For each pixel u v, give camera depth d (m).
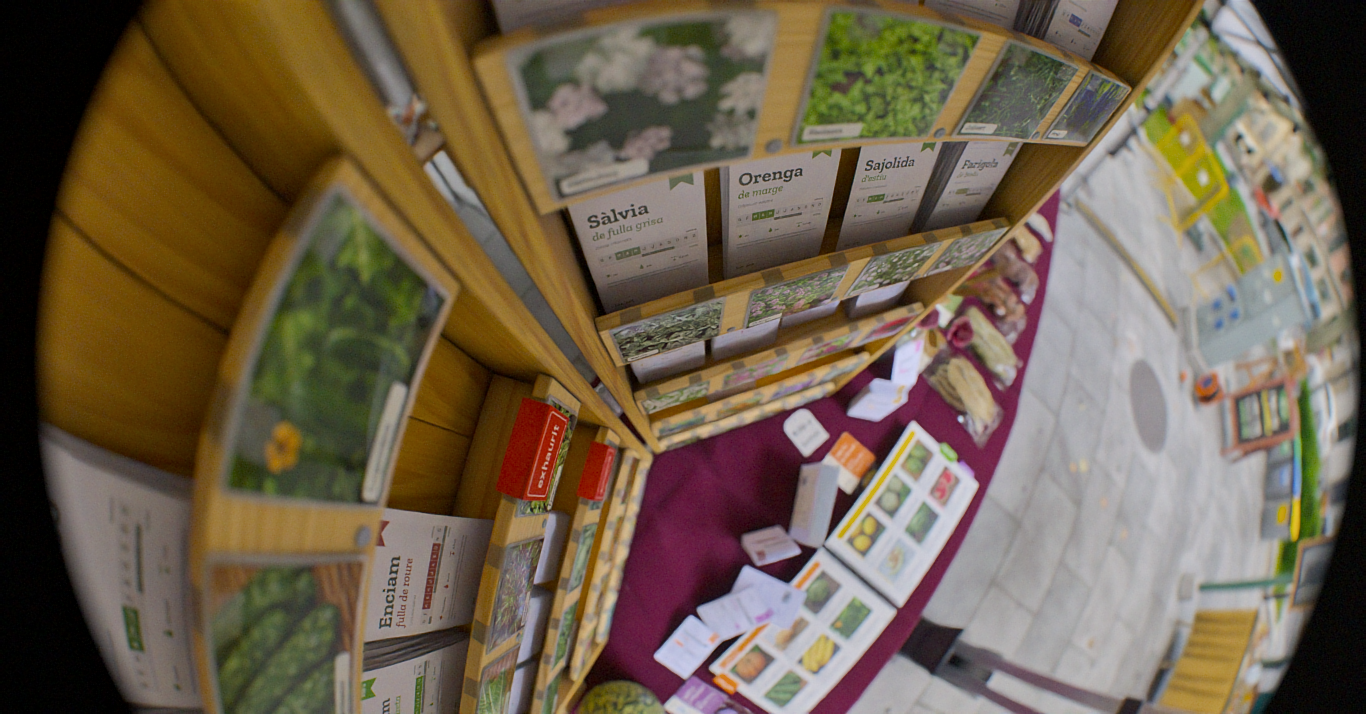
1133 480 1.395
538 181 0.110
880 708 1.134
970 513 0.702
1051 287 1.764
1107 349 1.654
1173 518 1.287
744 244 0.247
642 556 0.679
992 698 0.644
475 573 0.198
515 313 0.152
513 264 1.711
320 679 0.055
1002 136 0.143
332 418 0.070
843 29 0.084
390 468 0.095
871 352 0.561
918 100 0.115
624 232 0.210
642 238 0.217
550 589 0.353
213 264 0.056
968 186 0.245
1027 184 0.226
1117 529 1.313
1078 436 1.488
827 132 0.125
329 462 0.069
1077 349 1.644
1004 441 0.750
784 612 0.595
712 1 0.073
